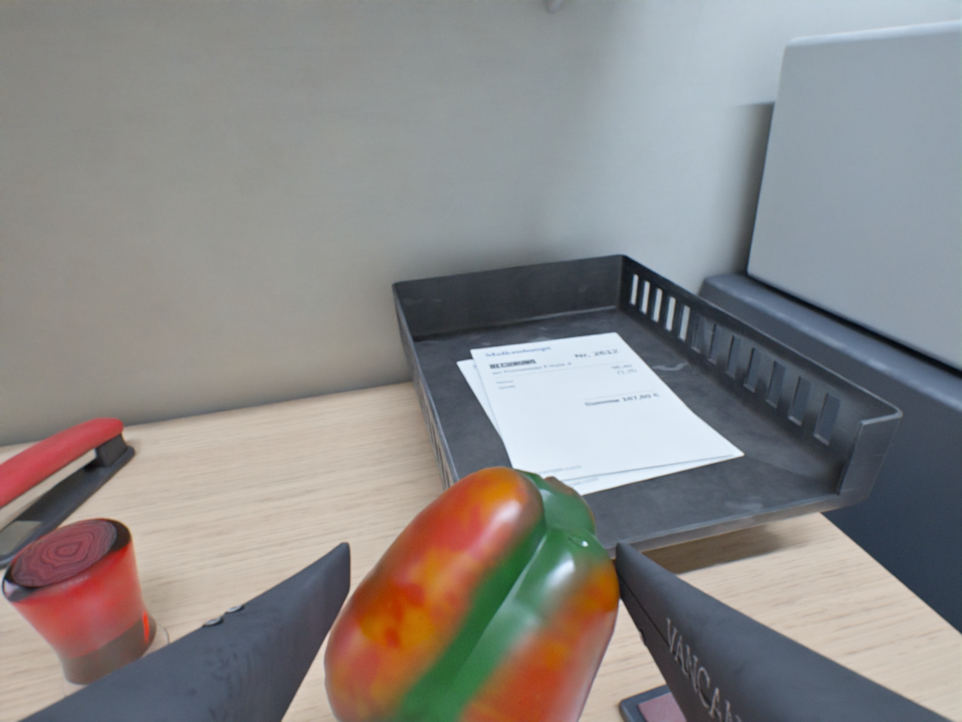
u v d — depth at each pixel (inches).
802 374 15.35
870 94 18.85
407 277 24.10
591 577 5.99
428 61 20.95
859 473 13.18
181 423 23.78
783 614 14.14
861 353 19.40
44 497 19.40
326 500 18.87
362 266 23.47
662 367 20.17
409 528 6.64
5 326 21.38
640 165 24.45
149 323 22.48
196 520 18.37
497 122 22.37
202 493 19.58
